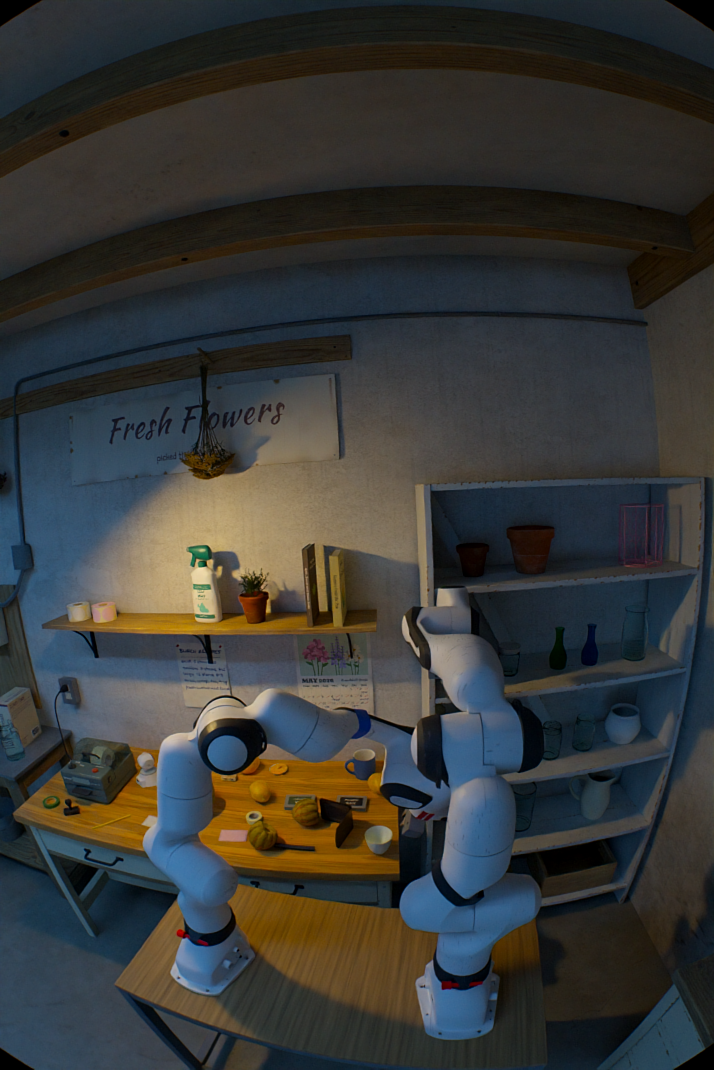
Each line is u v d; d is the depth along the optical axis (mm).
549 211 960
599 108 587
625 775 1524
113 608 1528
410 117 707
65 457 1578
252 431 1504
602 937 1177
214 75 445
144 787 1426
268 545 1561
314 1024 561
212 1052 801
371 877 1041
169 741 732
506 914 553
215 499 1555
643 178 800
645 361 1387
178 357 1484
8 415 1557
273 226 1018
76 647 1674
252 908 905
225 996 619
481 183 955
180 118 638
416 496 1448
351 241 1295
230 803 1371
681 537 1244
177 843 725
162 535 1585
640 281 1278
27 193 723
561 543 1492
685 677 1196
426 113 691
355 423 1493
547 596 1517
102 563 1617
